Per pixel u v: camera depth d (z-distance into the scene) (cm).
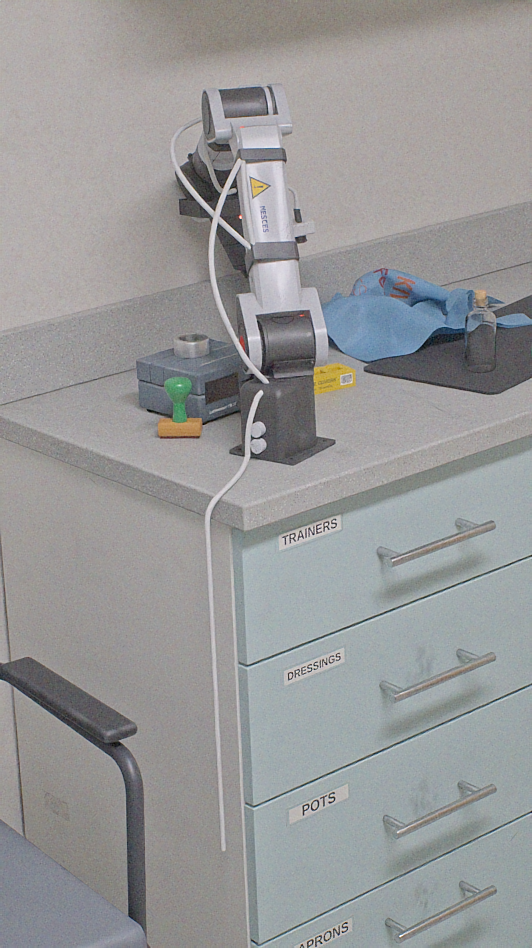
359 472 243.6
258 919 253.0
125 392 273.5
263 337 244.4
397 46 302.5
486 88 315.8
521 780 279.0
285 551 242.0
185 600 247.9
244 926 255.0
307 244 300.0
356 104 300.0
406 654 259.1
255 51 286.1
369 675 255.7
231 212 277.9
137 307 280.8
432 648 261.9
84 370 277.5
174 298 284.4
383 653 256.4
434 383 271.3
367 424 257.8
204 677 248.7
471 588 264.0
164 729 257.8
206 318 288.8
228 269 291.7
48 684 248.6
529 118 323.2
